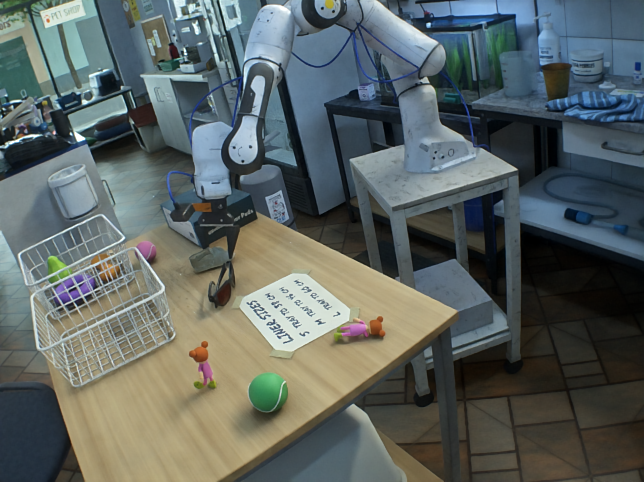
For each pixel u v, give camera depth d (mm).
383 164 1590
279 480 950
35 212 2437
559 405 1531
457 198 1350
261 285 1136
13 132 3118
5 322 2844
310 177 3008
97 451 772
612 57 1718
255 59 1139
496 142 2404
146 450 759
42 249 2505
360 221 3013
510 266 1494
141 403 863
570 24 1801
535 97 1665
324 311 996
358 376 819
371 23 1247
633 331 1716
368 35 1273
